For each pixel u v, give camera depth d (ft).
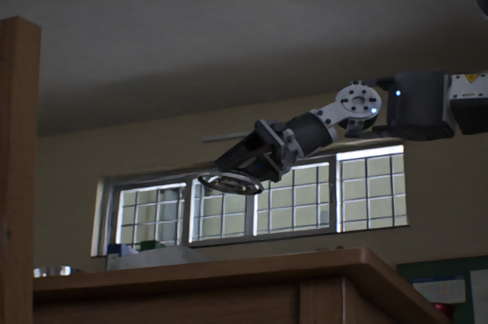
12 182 2.865
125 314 4.236
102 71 15.095
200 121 16.353
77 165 16.882
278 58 14.637
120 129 16.897
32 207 2.924
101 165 16.689
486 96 3.853
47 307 4.400
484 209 13.836
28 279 2.835
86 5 13.262
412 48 14.260
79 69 15.037
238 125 16.038
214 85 15.502
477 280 13.342
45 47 14.382
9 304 2.736
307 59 14.650
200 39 14.132
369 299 4.286
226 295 4.102
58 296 4.337
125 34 14.013
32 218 2.913
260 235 15.212
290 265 3.875
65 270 6.129
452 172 14.281
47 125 17.003
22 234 2.856
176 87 15.585
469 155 14.304
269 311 3.998
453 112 3.924
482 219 13.778
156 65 14.896
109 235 16.361
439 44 14.125
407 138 4.136
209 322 4.073
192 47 14.357
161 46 14.338
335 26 13.719
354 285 4.015
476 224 13.777
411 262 13.810
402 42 14.101
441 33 13.824
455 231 13.847
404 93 4.053
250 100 15.987
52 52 14.527
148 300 4.226
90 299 4.336
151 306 4.207
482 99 3.858
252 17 13.531
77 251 16.057
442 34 13.850
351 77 15.167
